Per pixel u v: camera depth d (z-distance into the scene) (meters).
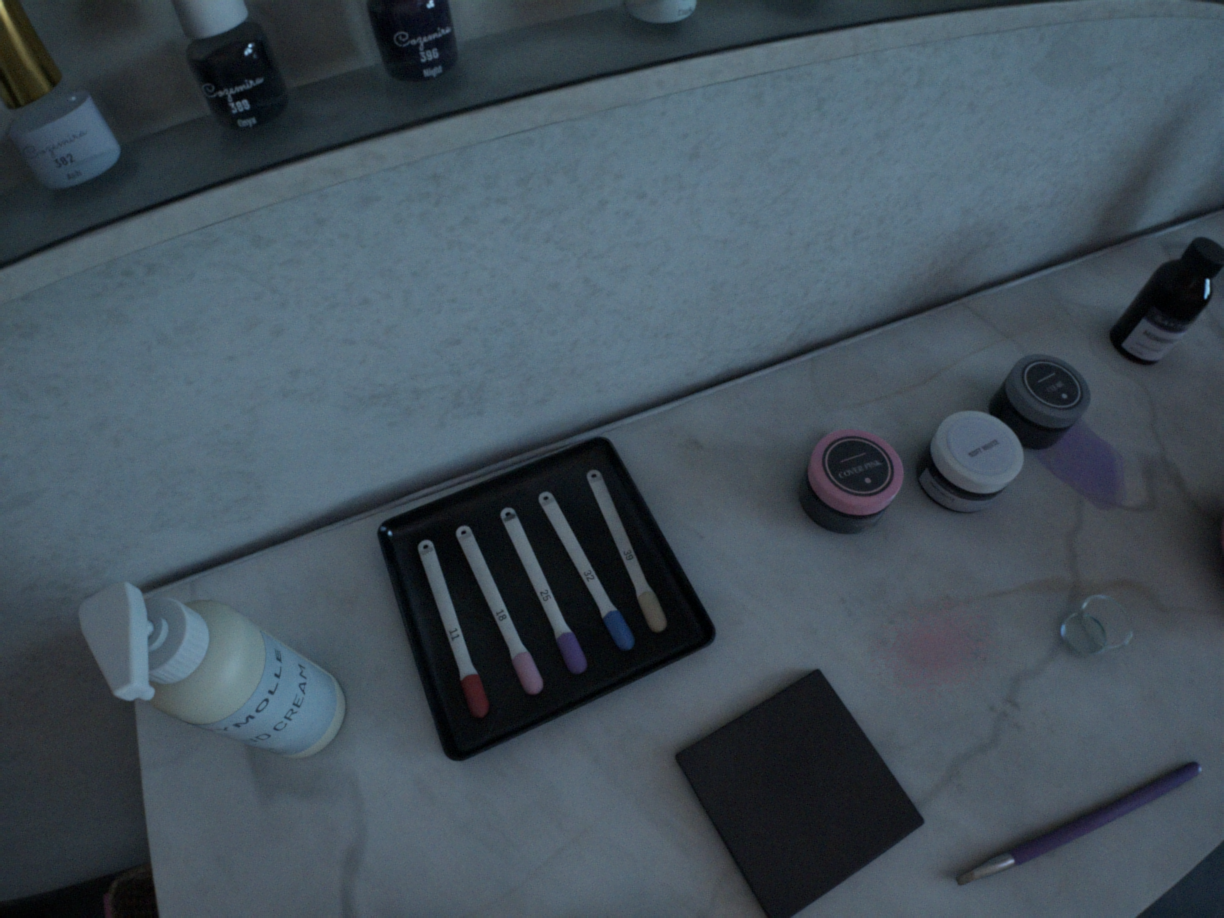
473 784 0.364
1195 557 0.416
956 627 0.400
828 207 0.411
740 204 0.380
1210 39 0.404
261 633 0.307
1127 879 0.318
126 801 0.760
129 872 0.866
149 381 0.315
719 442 0.479
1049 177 0.473
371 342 0.355
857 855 0.330
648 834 0.348
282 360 0.341
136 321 0.287
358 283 0.322
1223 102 0.476
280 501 0.430
